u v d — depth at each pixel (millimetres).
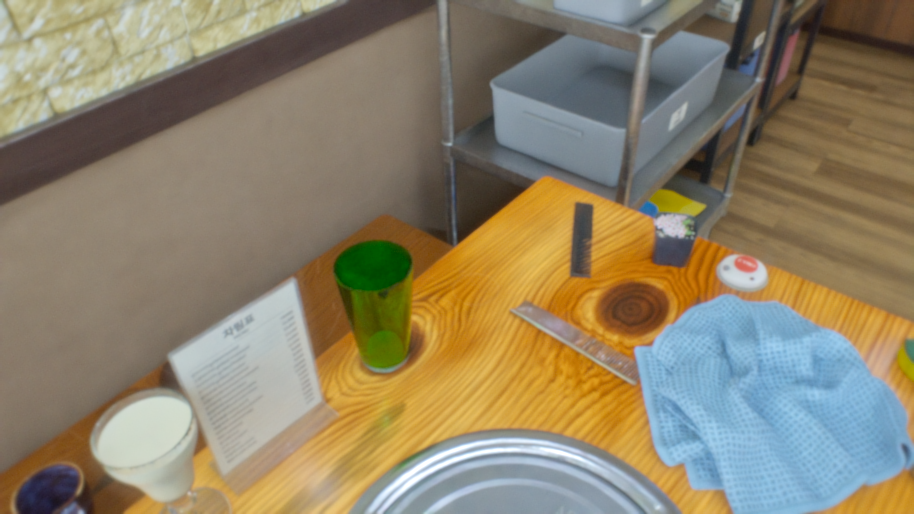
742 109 2435
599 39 1152
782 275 964
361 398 816
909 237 2145
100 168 1045
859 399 782
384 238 1490
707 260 991
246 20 1143
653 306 923
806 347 804
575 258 996
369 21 1332
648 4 1201
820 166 2453
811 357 830
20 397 1090
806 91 2877
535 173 1472
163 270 1208
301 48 1229
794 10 2406
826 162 2471
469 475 730
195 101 1104
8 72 896
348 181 1496
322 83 1327
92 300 1122
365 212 1584
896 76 2964
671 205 1914
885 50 3160
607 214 1078
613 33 1130
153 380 1204
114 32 986
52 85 952
